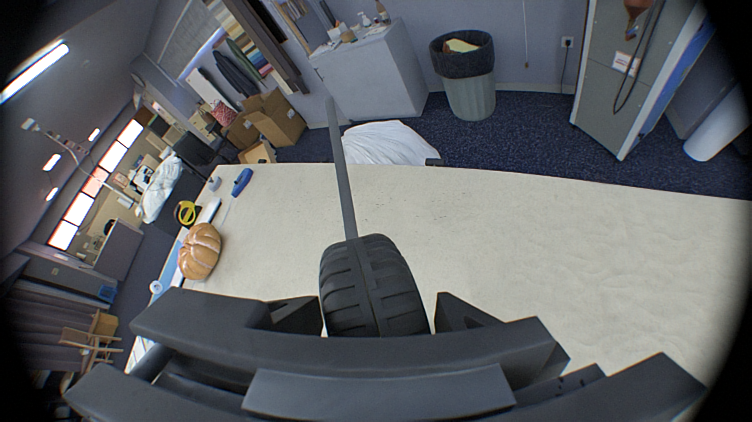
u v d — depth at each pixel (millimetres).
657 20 398
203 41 2013
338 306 71
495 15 1147
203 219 783
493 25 1219
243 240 628
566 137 1206
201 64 2487
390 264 80
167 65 2572
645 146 893
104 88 2011
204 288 603
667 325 161
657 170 802
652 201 241
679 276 176
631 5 408
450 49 1258
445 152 1562
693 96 651
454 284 350
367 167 566
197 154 2260
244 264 574
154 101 3273
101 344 2296
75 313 2408
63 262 2685
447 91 1515
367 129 907
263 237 595
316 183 614
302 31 1510
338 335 68
